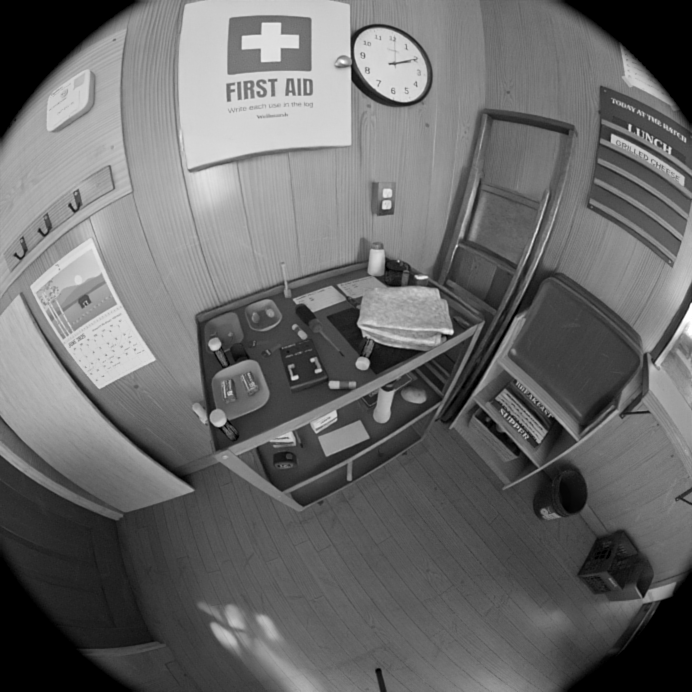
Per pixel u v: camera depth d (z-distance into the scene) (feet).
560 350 2.014
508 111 1.446
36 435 0.920
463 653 1.042
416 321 1.761
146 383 2.012
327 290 2.248
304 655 1.247
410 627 1.622
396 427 2.452
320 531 2.844
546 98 0.975
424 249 3.057
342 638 1.535
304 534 2.797
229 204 1.550
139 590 1.333
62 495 1.161
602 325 1.475
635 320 1.351
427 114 1.679
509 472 3.014
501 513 2.783
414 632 1.544
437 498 3.152
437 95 1.514
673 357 1.121
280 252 2.091
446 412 4.307
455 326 1.870
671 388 0.820
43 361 0.916
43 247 0.585
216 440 1.153
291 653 1.251
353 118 1.487
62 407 1.203
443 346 1.646
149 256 1.397
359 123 1.545
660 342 1.032
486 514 2.827
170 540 2.321
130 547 1.920
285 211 1.852
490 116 1.738
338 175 1.849
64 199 0.540
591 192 1.291
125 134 0.641
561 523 2.307
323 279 2.423
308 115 1.061
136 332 1.650
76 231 0.809
